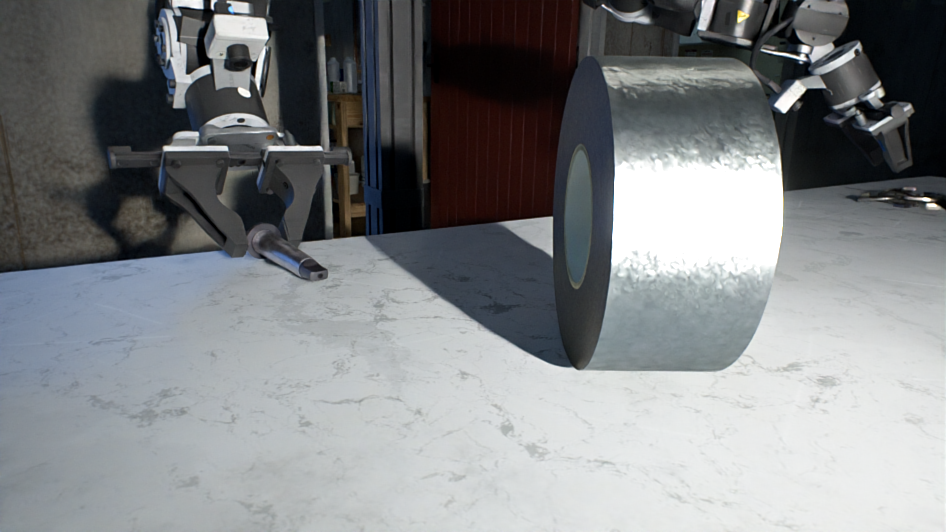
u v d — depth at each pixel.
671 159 0.247
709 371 0.303
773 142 0.251
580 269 0.334
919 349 0.358
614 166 0.246
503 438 0.258
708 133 0.251
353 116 4.070
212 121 0.504
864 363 0.338
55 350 0.331
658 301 0.256
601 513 0.215
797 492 0.229
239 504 0.216
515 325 0.377
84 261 1.967
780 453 0.253
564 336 0.344
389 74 0.875
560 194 0.361
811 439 0.264
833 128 3.885
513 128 3.264
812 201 0.811
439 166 3.892
